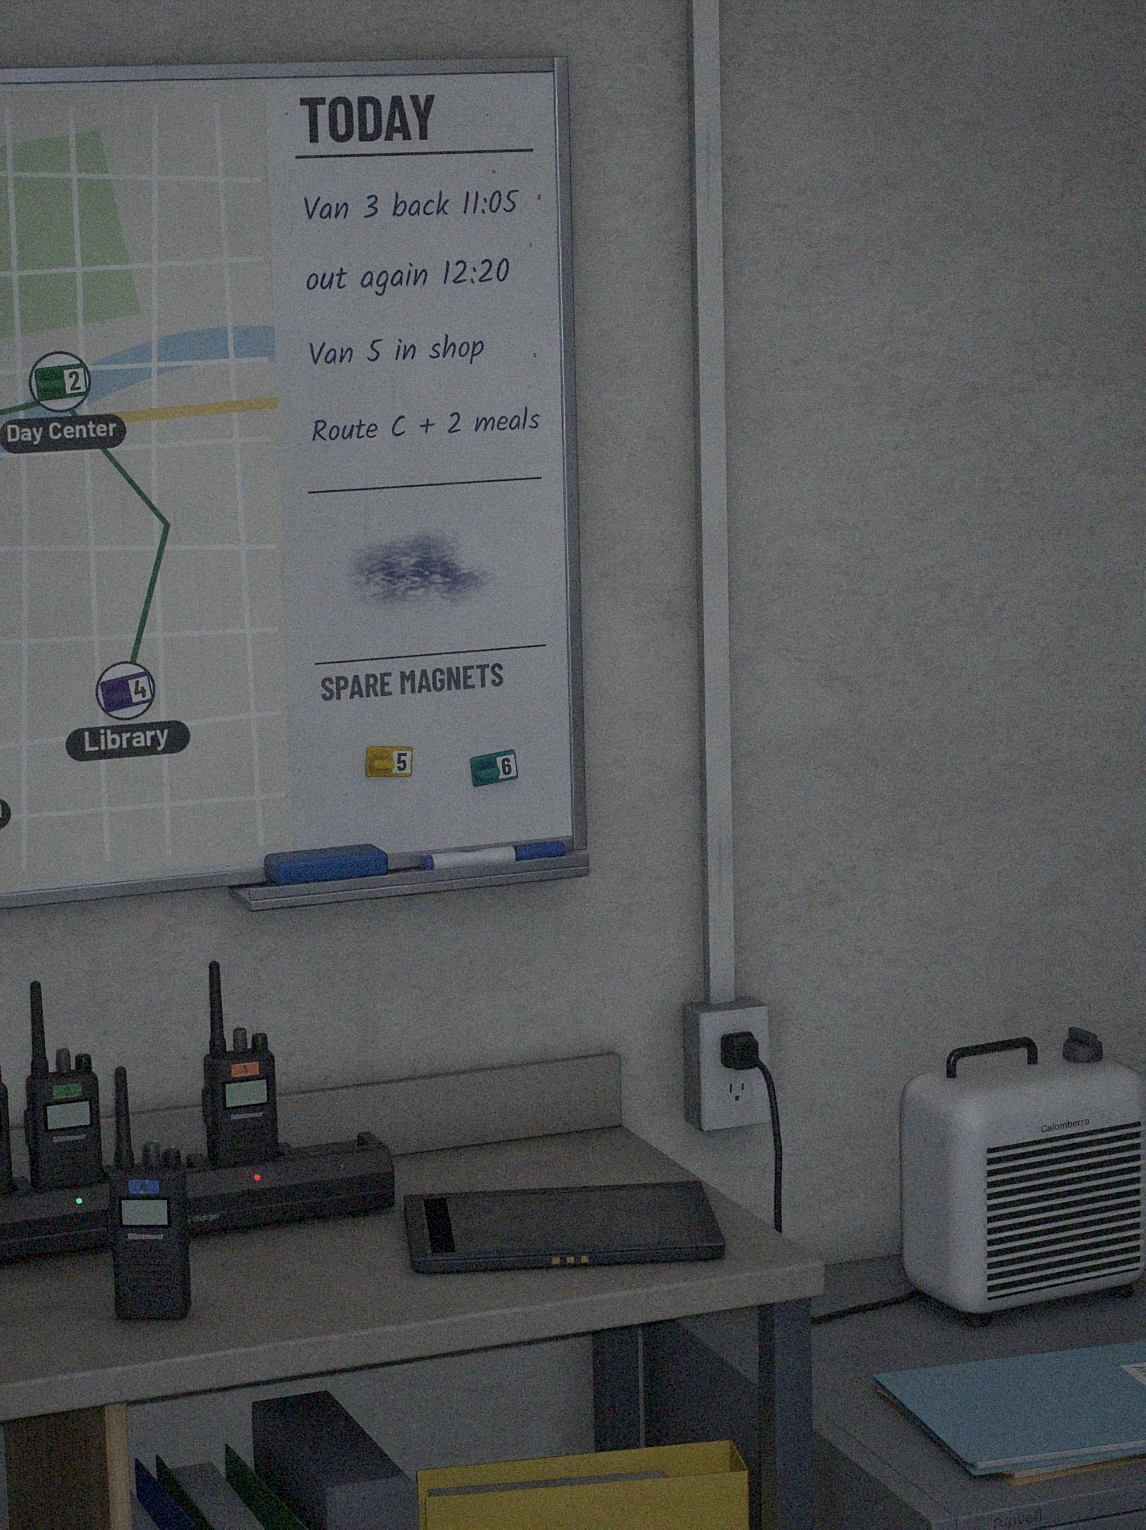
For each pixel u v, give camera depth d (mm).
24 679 3135
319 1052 3309
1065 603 3511
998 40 3388
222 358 3152
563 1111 3387
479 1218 3097
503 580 3280
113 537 3143
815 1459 3104
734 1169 3482
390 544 3235
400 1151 3334
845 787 3458
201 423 3155
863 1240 3546
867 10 3335
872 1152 3534
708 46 3268
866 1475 3006
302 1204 3128
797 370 3369
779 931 3458
